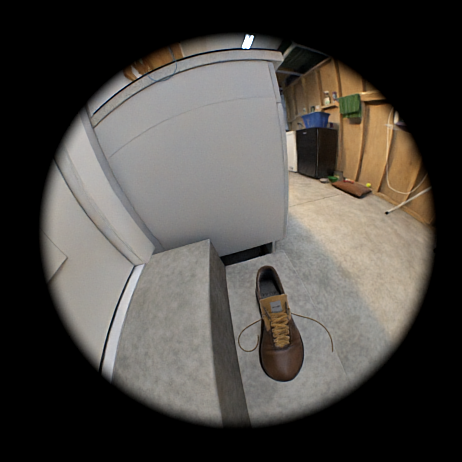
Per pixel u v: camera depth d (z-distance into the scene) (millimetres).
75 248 116
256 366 173
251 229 477
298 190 1295
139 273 286
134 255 286
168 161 261
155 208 340
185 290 225
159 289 236
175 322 167
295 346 154
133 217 313
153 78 97
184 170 290
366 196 880
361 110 497
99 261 180
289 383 119
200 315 177
